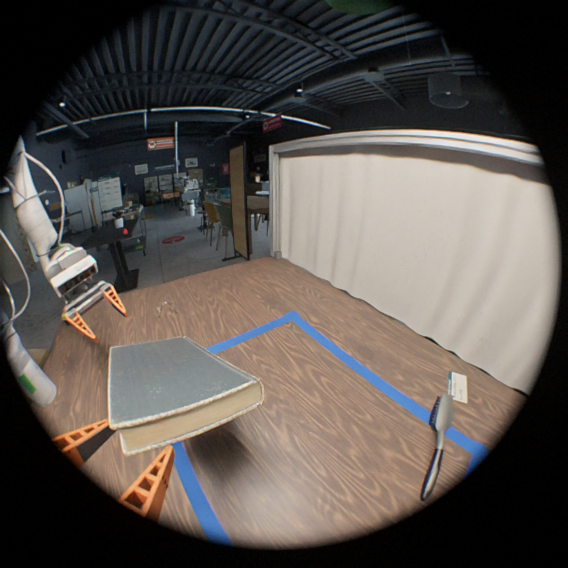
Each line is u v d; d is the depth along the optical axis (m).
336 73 2.968
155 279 2.405
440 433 0.228
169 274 2.545
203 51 2.824
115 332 0.574
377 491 0.182
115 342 0.529
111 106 4.108
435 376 0.405
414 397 0.366
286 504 0.185
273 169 1.022
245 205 2.330
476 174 0.324
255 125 10.600
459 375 0.378
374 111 5.660
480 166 0.307
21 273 1.791
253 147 13.543
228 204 3.539
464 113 3.096
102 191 3.247
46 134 2.783
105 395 0.340
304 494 0.202
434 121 4.028
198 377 0.159
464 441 0.206
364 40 2.247
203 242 3.790
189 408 0.112
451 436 0.232
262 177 13.519
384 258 0.673
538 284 0.219
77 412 0.259
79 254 0.251
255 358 0.543
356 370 0.484
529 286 0.242
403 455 0.237
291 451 0.292
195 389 0.137
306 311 0.748
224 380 0.156
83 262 0.237
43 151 3.163
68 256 0.229
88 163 7.897
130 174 10.017
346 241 0.799
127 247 2.995
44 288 1.919
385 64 2.138
